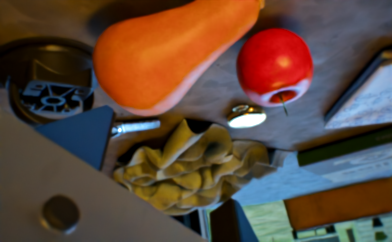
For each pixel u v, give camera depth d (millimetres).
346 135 634
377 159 713
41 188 62
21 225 55
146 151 505
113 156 550
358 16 303
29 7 238
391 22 319
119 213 72
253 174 683
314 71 386
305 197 1336
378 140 616
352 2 284
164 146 527
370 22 314
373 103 462
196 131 503
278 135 576
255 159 620
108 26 267
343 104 450
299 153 685
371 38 340
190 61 239
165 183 673
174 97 251
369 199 1227
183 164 587
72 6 243
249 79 281
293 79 273
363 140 629
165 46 233
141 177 626
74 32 268
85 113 123
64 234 60
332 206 1287
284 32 283
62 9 244
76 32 268
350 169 769
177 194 661
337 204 1278
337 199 1279
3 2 230
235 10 233
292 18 292
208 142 539
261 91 280
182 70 240
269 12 280
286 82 273
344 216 1268
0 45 269
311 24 304
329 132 602
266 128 535
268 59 271
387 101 467
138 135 484
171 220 83
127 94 236
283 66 270
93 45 286
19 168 61
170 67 235
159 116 435
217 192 724
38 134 69
